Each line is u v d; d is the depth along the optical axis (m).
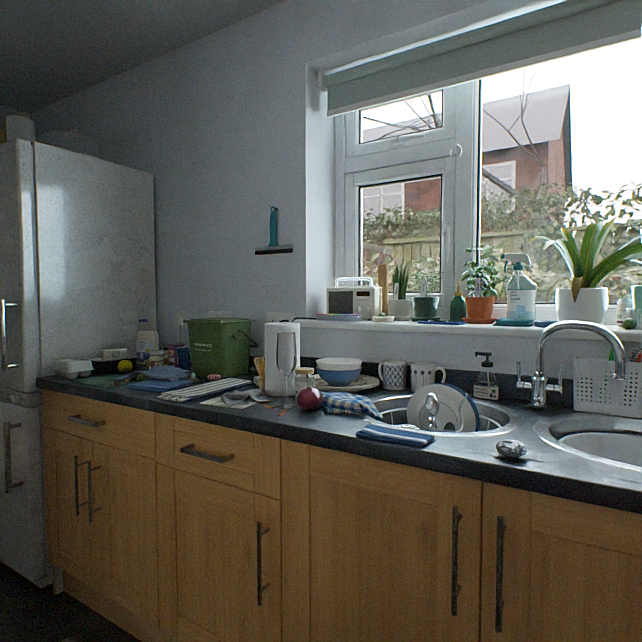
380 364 1.575
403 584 0.977
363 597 1.032
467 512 0.891
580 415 1.178
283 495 1.140
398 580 0.983
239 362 1.784
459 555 0.904
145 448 1.434
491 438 0.992
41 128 2.818
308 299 1.811
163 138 2.212
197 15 1.881
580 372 1.217
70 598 1.801
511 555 0.850
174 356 1.969
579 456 0.880
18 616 1.700
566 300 1.364
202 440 1.297
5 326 1.708
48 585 1.882
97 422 1.523
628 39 1.294
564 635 0.812
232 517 1.246
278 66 1.822
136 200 2.140
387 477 0.982
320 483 1.083
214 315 2.065
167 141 2.198
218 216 2.036
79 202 1.905
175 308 2.219
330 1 1.682
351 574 1.047
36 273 1.775
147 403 1.387
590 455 0.882
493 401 1.343
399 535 0.977
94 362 1.856
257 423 1.150
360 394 1.442
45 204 1.788
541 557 0.827
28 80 2.443
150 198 2.206
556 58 1.393
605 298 1.336
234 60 1.946
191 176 2.119
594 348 1.275
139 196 2.153
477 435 1.008
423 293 1.617
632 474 0.790
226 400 1.321
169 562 1.394
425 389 1.278
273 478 1.155
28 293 1.742
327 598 1.086
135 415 1.454
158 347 2.080
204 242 2.091
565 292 1.367
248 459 1.205
